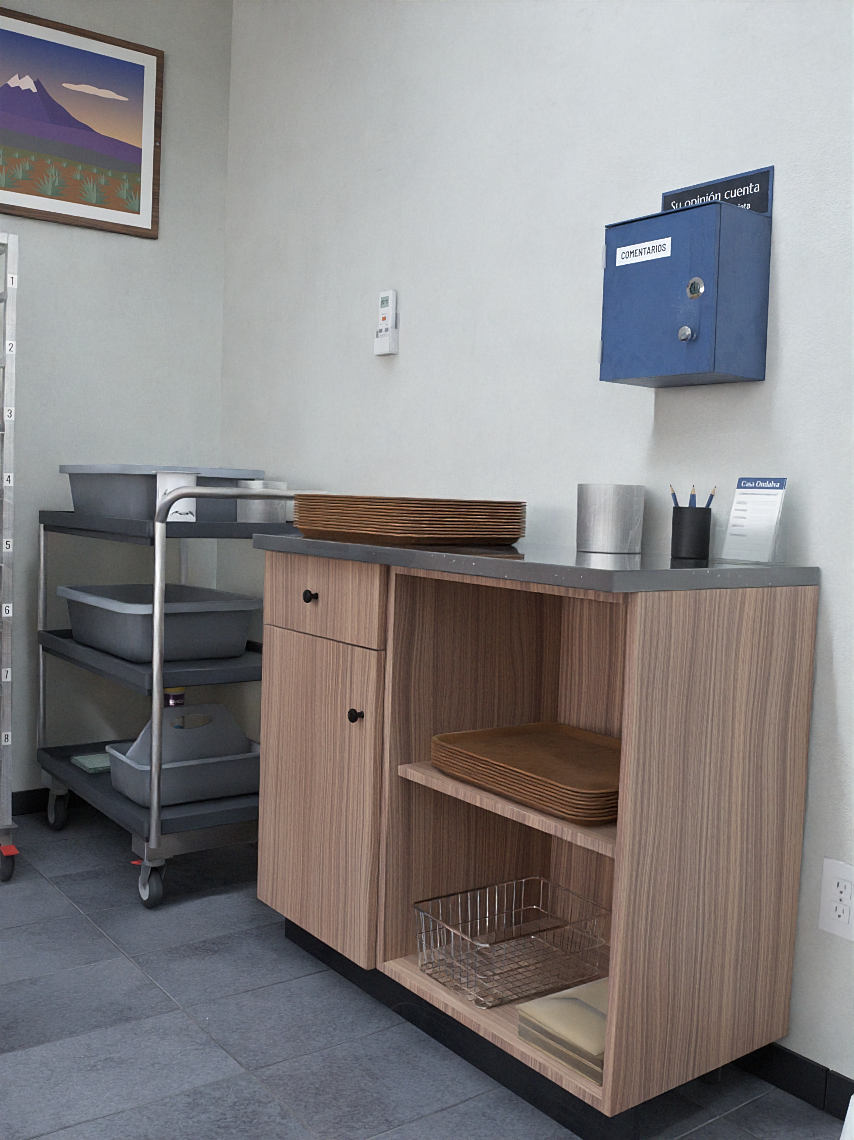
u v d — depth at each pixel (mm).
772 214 1770
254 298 3210
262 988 2072
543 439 2219
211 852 2851
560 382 2177
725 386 1853
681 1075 1581
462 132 2418
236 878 2665
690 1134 1623
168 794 2559
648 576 1453
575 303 2140
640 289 1811
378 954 1948
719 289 1700
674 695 1504
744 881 1636
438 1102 1695
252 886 2615
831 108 1678
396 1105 1682
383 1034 1910
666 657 1488
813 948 1721
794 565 1697
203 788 2613
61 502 3117
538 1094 1682
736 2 1818
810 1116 1677
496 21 2320
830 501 1693
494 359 2339
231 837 2513
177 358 3298
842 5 1657
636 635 1448
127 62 3108
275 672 2199
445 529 1943
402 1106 1680
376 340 2646
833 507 1689
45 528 2917
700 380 1824
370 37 2709
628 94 2019
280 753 2186
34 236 3014
